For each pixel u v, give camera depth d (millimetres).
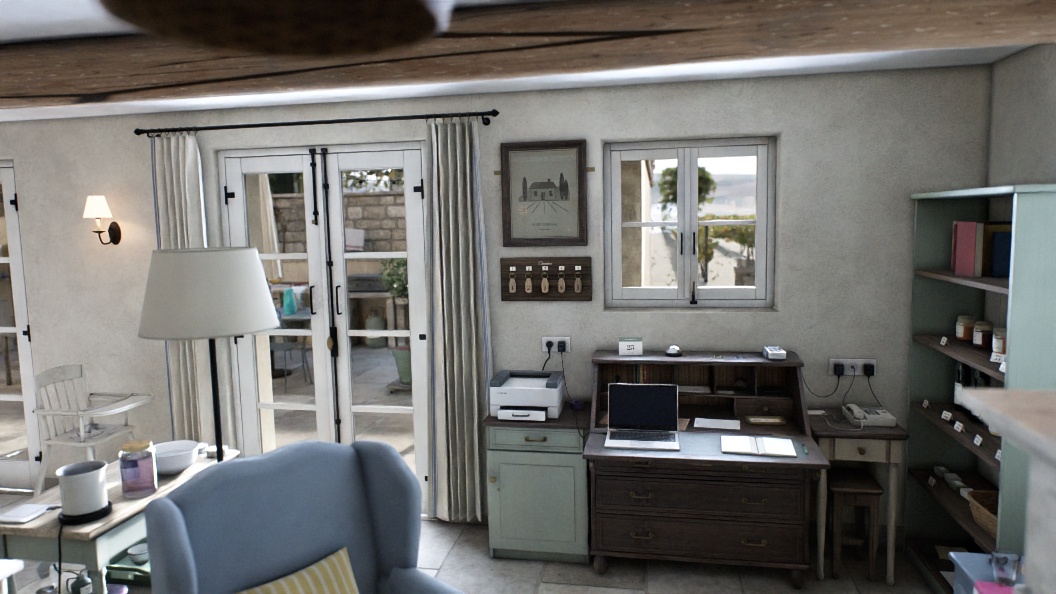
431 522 4058
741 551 3257
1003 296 3165
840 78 3422
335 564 2076
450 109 3806
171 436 4360
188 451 2711
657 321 3715
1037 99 2904
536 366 3867
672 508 3293
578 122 3683
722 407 3637
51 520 2327
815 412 3522
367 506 2249
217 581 1890
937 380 3425
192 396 4166
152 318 2193
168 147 4034
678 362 3457
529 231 3782
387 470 2189
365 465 2244
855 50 2093
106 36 2477
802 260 3545
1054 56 2779
